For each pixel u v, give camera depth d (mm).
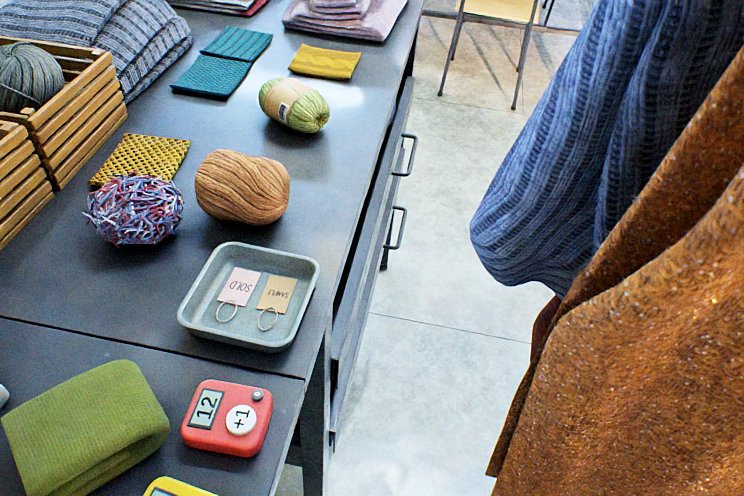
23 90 685
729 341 308
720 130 267
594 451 433
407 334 1779
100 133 786
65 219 682
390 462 1473
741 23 274
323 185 761
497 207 431
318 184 762
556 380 376
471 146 2584
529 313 1874
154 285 615
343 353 836
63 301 591
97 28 841
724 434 357
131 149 794
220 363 548
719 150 276
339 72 980
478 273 1994
